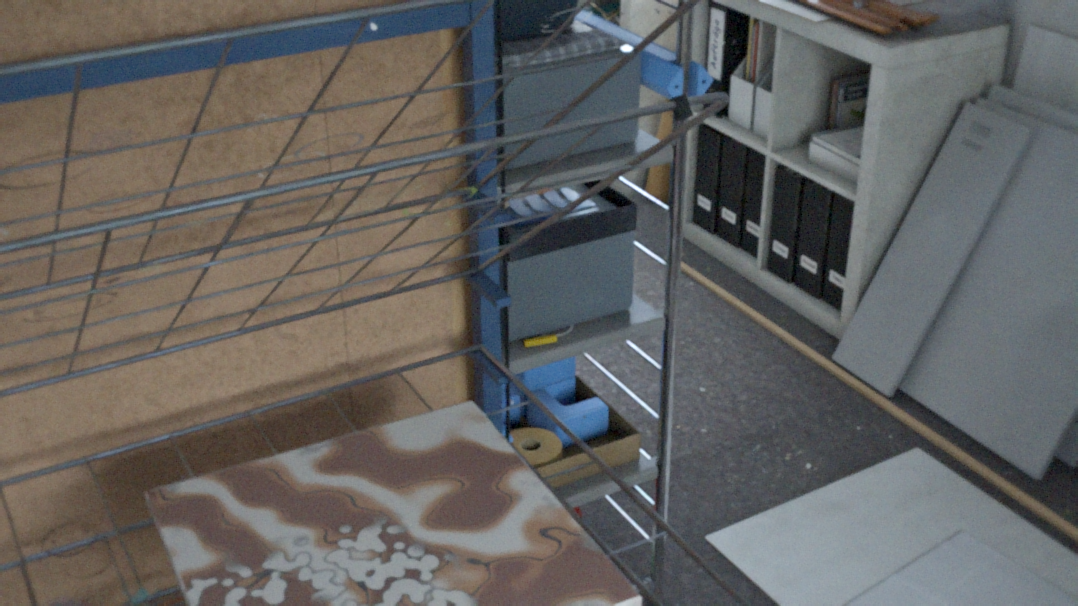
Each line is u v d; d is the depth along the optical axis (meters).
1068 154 2.792
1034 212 2.834
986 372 2.860
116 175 1.440
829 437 2.881
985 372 2.862
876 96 2.921
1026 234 2.841
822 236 3.263
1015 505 2.658
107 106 1.402
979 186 2.930
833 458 2.810
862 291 3.156
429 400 1.806
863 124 3.300
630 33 1.999
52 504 1.579
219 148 1.488
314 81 1.511
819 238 3.275
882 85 2.895
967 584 2.437
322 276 1.632
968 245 2.922
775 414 2.964
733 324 3.335
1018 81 3.027
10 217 1.401
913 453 2.816
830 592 2.421
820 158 3.232
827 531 2.581
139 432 1.596
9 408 1.496
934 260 2.985
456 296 1.751
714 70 3.504
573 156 1.890
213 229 1.528
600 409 2.253
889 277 3.076
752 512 2.646
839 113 3.323
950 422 2.930
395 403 1.778
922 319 2.977
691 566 2.498
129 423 1.584
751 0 3.235
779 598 2.408
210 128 1.472
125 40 1.381
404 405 1.788
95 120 1.402
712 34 3.471
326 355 1.687
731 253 3.593
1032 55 2.980
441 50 1.578
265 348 1.636
